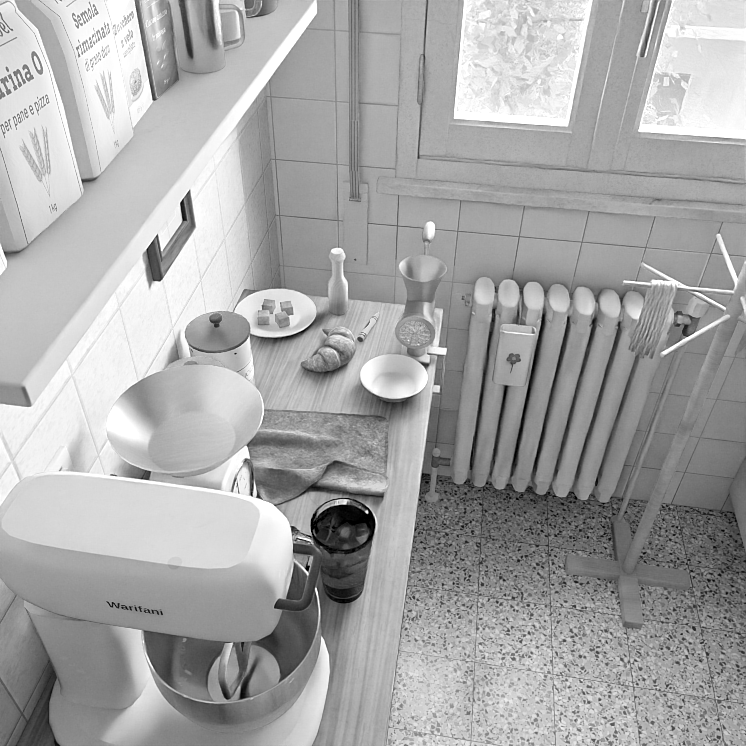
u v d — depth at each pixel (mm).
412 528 1175
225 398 1072
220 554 719
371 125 1692
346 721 945
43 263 608
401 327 1360
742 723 1827
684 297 1856
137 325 1136
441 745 1778
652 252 1789
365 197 1804
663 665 1937
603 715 1837
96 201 688
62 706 919
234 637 756
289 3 1185
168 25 874
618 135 1609
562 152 1665
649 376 1843
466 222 1814
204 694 910
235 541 731
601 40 1504
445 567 2154
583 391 1909
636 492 2330
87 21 667
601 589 2105
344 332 1477
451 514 2299
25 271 599
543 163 1688
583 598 2083
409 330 1362
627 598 2051
